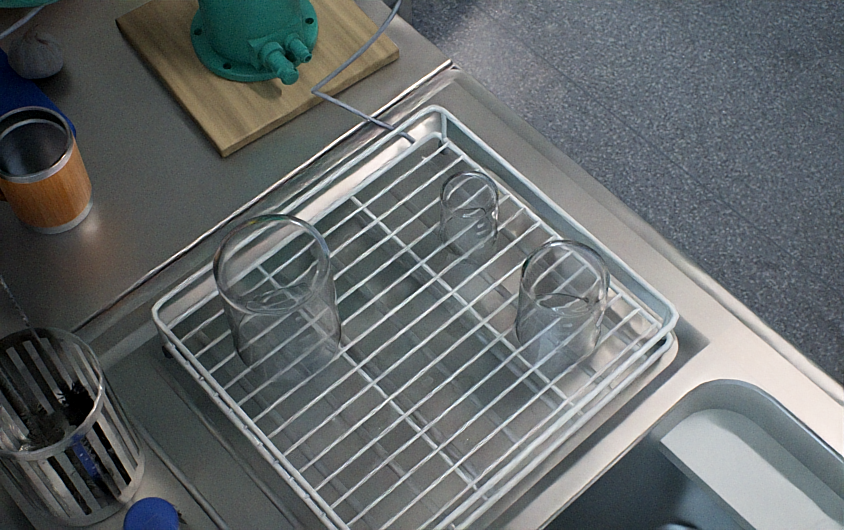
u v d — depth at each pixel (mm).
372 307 1101
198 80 1211
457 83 1222
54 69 1218
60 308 1100
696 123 2314
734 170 2257
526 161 1171
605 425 1035
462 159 1182
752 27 2432
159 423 1048
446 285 1087
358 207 1156
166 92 1224
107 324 1090
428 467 1022
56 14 1280
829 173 2249
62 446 881
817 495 1047
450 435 1036
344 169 1101
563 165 1166
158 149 1188
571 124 2319
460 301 1080
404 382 1062
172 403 1057
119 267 1120
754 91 2350
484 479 1012
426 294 1107
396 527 996
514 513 994
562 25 2446
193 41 1224
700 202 2223
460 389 1056
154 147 1189
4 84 1230
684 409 1065
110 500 984
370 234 1139
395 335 1059
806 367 1052
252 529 998
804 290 2124
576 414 1043
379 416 1046
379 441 1035
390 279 1115
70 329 1089
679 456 1068
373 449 1030
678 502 1254
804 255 2161
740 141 2290
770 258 2159
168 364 1076
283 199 1154
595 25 2444
